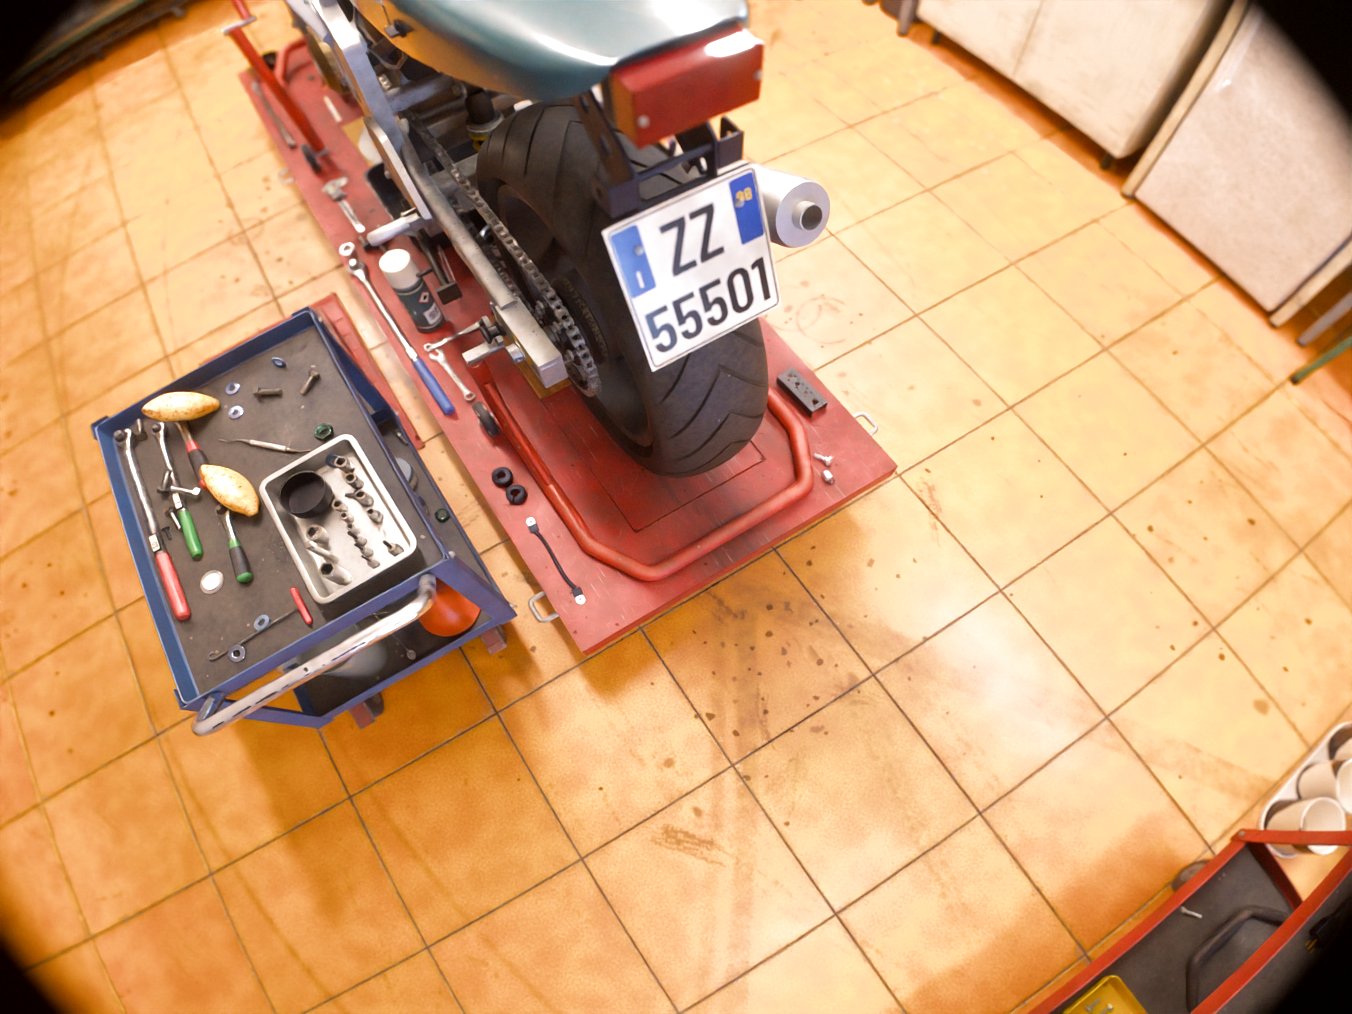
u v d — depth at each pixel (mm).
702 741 1336
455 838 1285
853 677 1370
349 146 1747
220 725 790
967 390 1608
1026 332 1664
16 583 1523
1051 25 1672
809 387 1370
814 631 1408
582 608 1243
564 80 516
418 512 1001
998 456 1540
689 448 945
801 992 1159
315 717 1163
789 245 940
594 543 1256
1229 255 1631
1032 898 1197
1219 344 1635
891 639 1395
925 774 1294
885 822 1265
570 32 513
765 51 2122
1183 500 1480
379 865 1269
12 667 1442
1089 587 1416
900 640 1394
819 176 1889
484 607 1156
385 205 1521
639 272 696
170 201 1997
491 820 1295
